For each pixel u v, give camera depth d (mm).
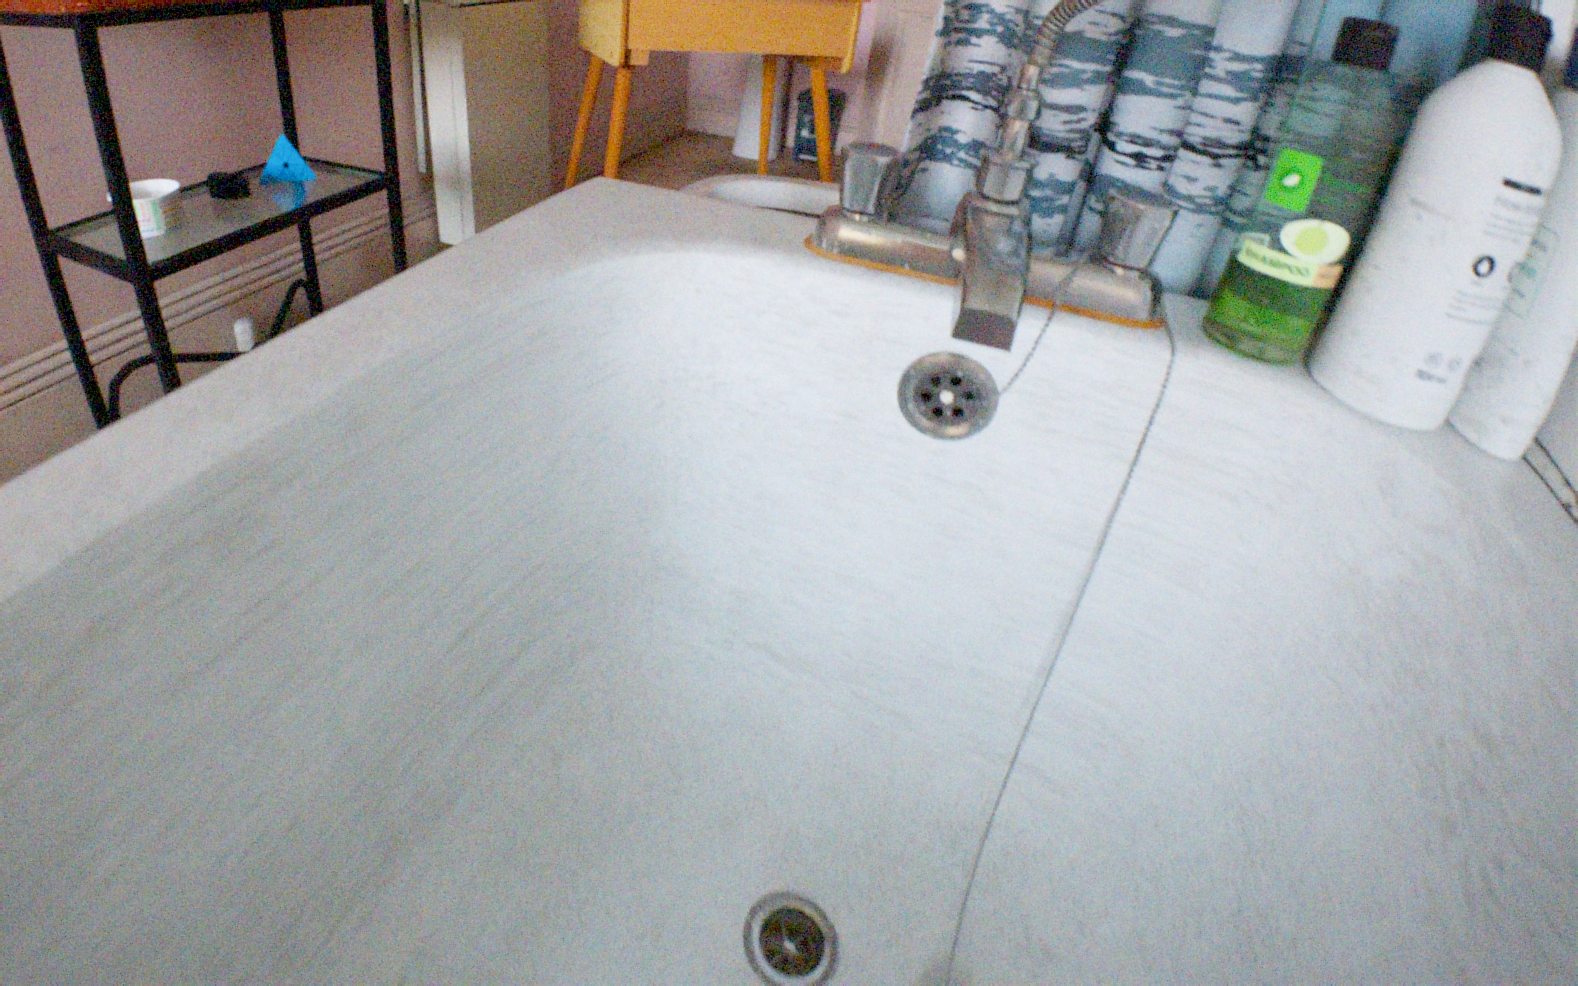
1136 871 405
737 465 549
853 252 492
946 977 384
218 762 283
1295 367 380
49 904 202
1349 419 340
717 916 425
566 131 2321
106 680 229
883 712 531
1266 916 293
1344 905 242
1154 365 405
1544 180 250
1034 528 462
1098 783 452
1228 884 335
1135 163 497
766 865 458
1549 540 227
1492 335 299
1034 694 484
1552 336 260
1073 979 371
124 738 237
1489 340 300
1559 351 258
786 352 508
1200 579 407
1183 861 377
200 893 275
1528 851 159
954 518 486
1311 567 349
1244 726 370
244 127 1211
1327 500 345
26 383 930
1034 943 398
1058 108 495
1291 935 267
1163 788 412
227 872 291
